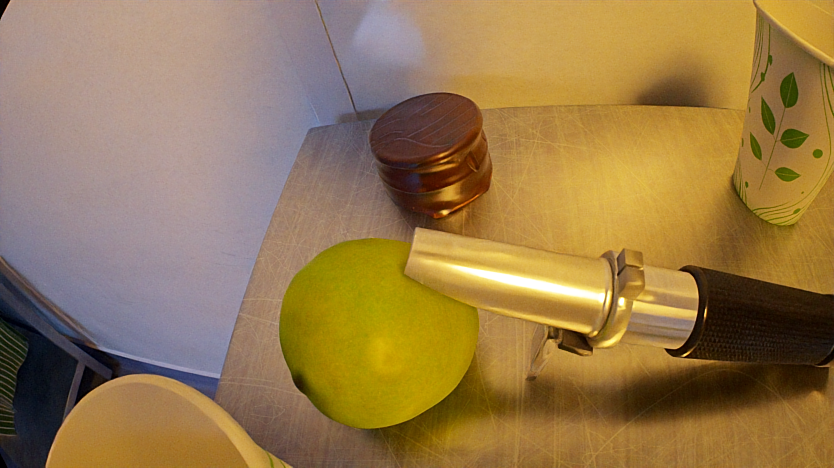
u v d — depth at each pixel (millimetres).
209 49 280
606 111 254
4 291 757
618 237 197
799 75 114
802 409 121
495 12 249
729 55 236
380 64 290
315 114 328
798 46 106
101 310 810
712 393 142
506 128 259
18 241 604
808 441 111
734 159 211
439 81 298
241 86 309
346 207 243
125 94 312
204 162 383
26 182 431
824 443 106
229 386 186
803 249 166
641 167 221
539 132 252
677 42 240
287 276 221
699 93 269
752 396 134
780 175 155
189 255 531
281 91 313
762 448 119
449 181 212
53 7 220
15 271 766
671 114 243
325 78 299
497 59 278
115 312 795
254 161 378
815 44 136
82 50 266
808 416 118
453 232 218
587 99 294
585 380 160
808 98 116
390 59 286
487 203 225
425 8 252
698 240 186
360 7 254
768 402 130
